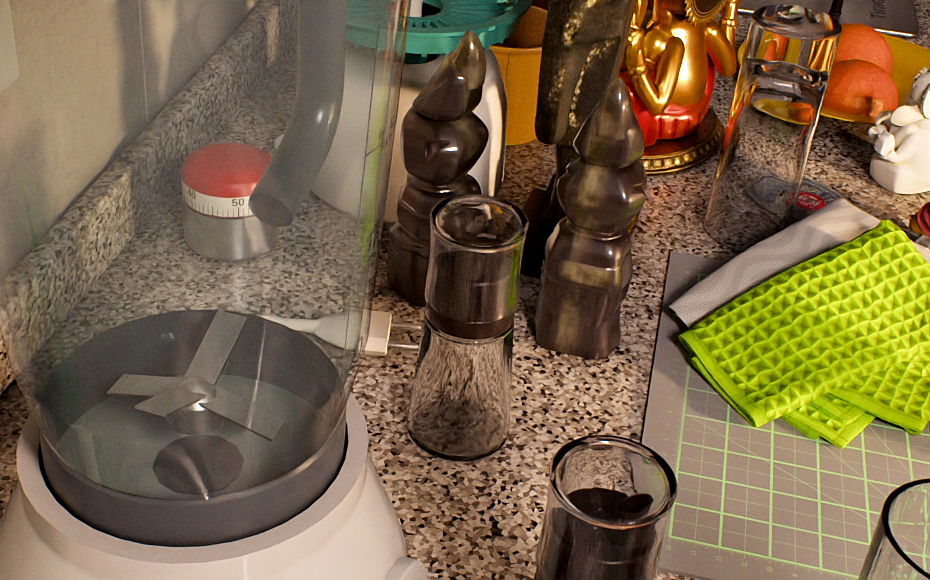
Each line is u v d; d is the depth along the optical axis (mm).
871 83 1070
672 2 959
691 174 996
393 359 777
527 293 846
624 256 761
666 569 651
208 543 444
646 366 791
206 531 441
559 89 791
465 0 886
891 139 970
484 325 660
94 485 436
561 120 807
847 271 803
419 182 792
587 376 778
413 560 518
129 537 443
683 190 974
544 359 789
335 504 464
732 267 835
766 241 853
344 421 478
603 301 769
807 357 766
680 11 963
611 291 763
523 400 755
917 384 767
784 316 784
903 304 797
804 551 669
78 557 445
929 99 951
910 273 804
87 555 442
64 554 449
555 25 771
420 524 666
